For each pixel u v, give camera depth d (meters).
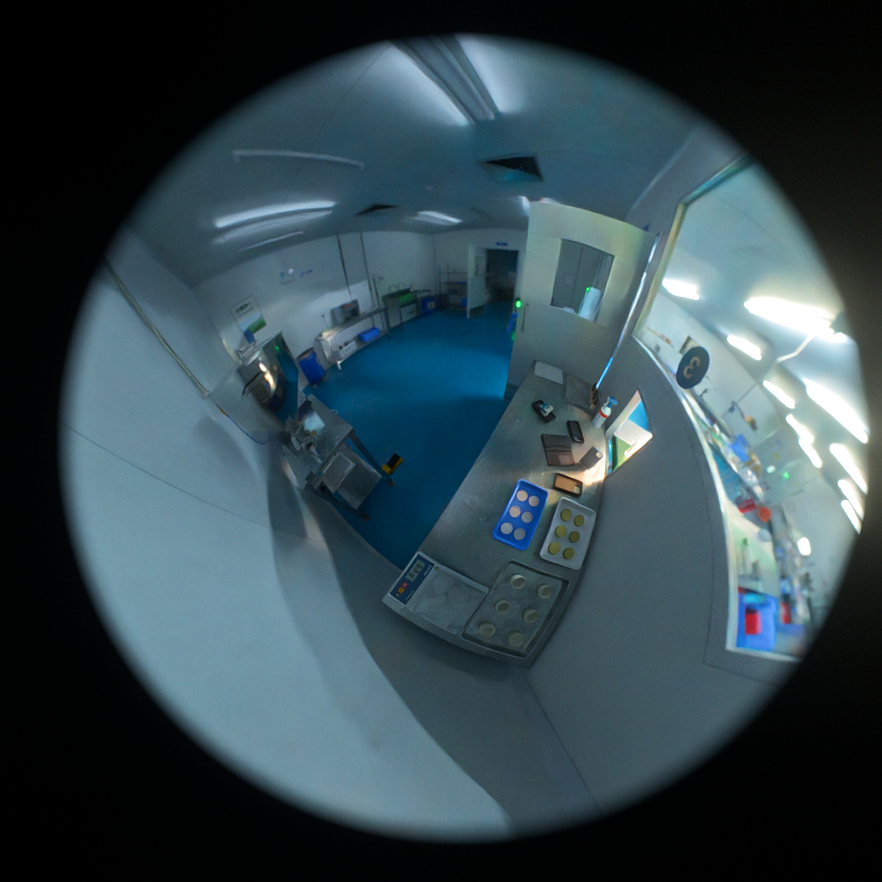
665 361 2.071
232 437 0.403
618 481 0.577
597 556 0.454
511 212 1.179
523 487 0.704
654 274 0.297
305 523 0.647
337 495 1.378
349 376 2.515
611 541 0.428
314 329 2.117
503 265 4.740
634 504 0.403
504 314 4.406
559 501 0.624
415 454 1.662
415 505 1.381
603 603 0.260
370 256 2.021
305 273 1.250
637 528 0.330
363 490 1.253
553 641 0.290
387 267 2.550
